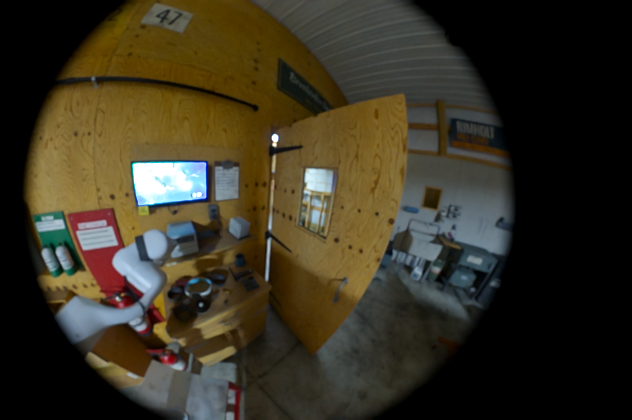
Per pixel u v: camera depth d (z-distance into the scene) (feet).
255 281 2.669
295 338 3.066
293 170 3.010
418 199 5.420
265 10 1.868
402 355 1.359
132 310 0.379
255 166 3.334
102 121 0.965
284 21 2.341
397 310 3.190
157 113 1.591
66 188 0.701
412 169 5.548
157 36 0.919
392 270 5.790
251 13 1.738
